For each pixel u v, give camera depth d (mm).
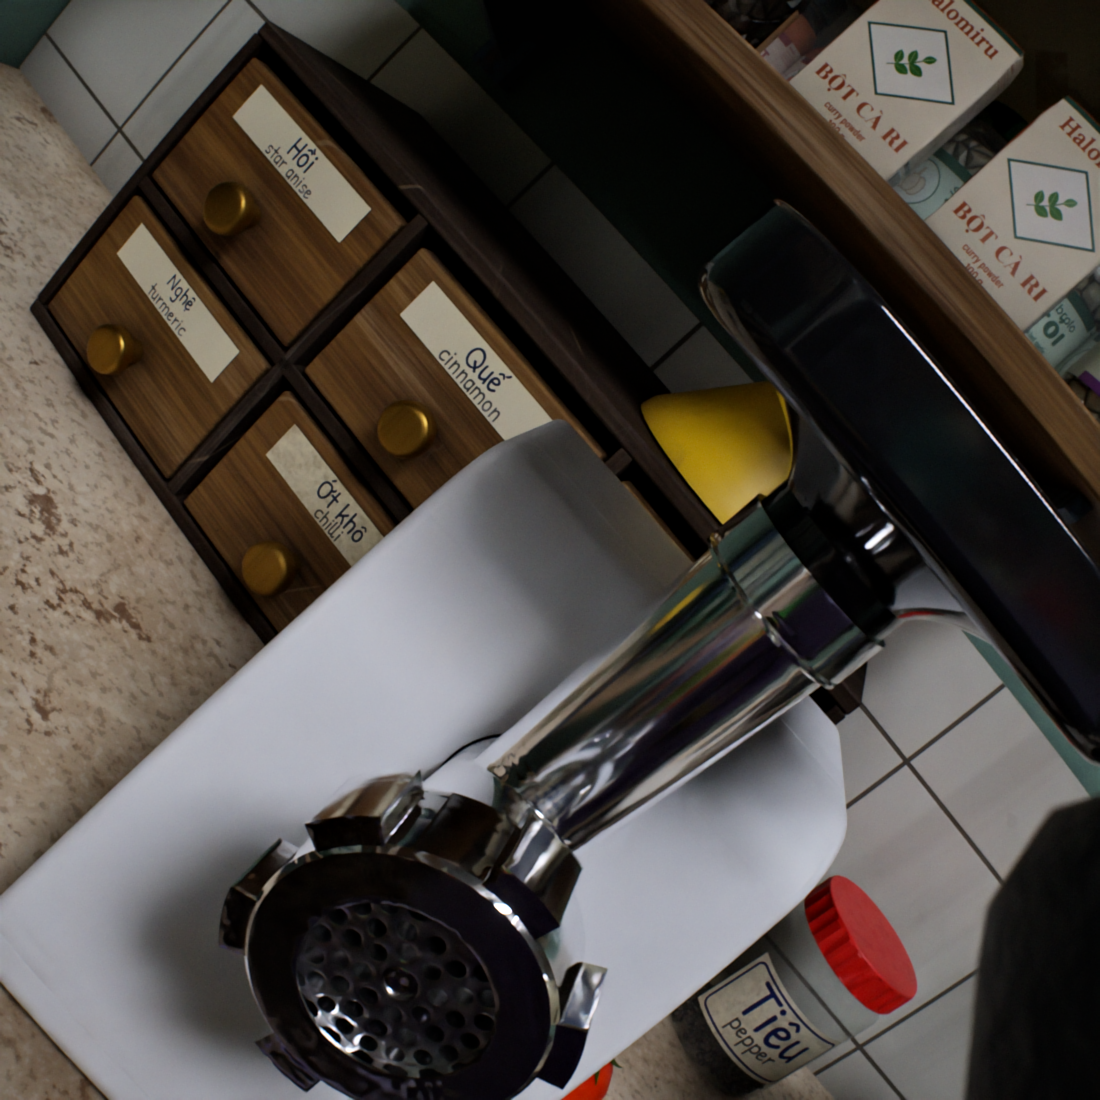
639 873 311
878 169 483
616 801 267
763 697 253
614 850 311
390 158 543
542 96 738
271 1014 229
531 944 211
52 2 839
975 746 674
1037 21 628
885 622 246
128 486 590
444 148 715
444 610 311
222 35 800
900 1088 705
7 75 837
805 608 241
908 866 693
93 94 844
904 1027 701
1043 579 195
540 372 717
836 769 364
